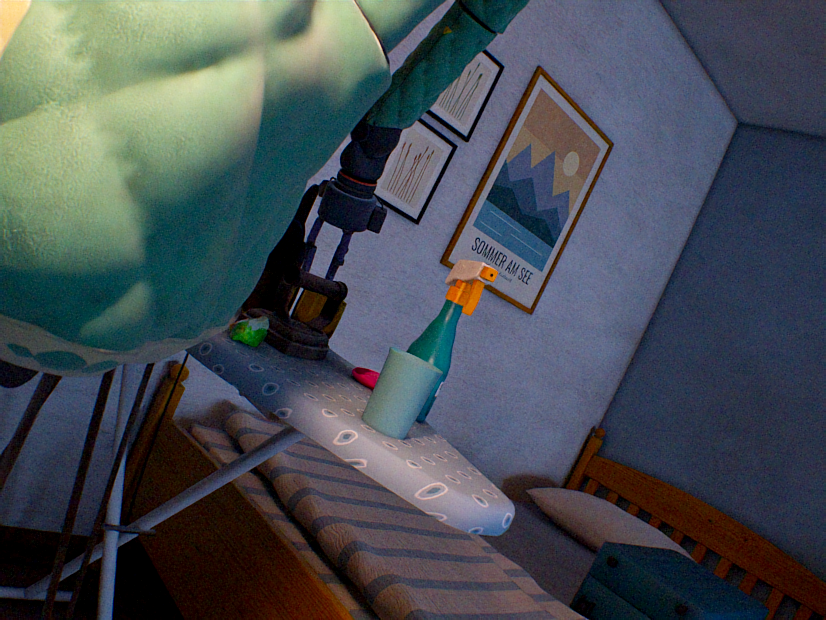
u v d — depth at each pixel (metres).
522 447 2.797
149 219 0.296
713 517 2.600
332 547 1.276
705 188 3.112
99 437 1.631
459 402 2.455
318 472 1.611
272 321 0.934
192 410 1.781
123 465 1.148
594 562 1.736
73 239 0.271
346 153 1.003
